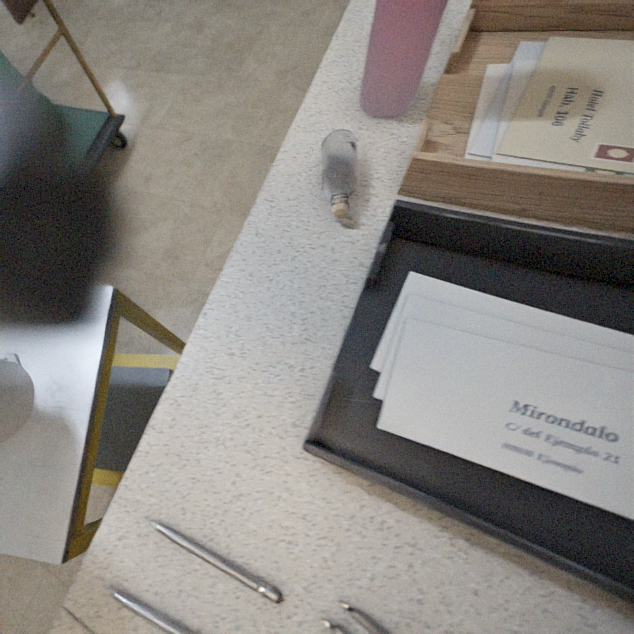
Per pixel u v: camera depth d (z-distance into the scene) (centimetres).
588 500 24.8
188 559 30.8
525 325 29.6
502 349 29.1
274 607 28.1
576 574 20.7
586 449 25.7
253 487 31.4
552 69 36.2
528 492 26.2
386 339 32.1
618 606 23.7
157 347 138.7
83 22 229.6
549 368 27.9
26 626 116.5
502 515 26.1
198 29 198.3
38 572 121.3
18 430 58.7
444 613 25.6
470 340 29.9
